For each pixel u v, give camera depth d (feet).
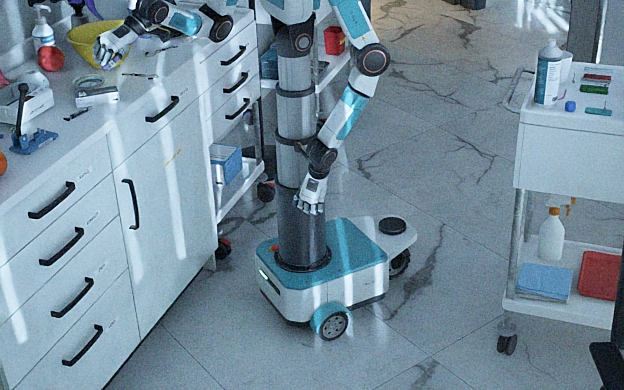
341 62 14.374
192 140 9.529
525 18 18.416
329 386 8.916
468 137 13.690
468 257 10.838
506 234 11.262
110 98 8.050
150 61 8.951
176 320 9.927
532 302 8.853
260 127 12.789
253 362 9.269
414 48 17.098
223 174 11.315
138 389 8.963
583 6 11.712
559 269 9.150
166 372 9.174
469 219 11.603
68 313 7.756
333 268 9.467
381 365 9.168
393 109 14.675
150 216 8.899
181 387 8.969
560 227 9.282
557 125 7.711
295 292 9.220
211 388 8.943
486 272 10.552
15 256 6.928
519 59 16.438
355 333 9.633
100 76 8.456
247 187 11.480
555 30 17.734
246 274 10.666
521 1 19.397
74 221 7.630
